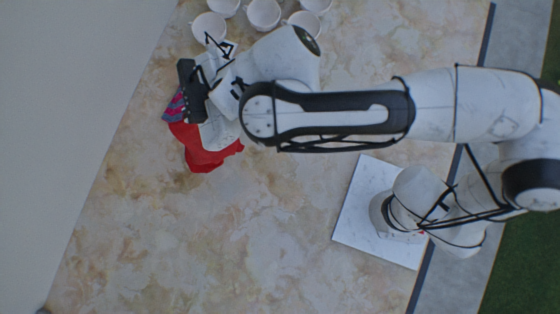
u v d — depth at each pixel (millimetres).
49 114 791
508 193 447
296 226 1094
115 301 1047
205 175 1115
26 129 732
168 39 1189
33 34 653
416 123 435
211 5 1173
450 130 436
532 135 428
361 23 1209
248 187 1111
